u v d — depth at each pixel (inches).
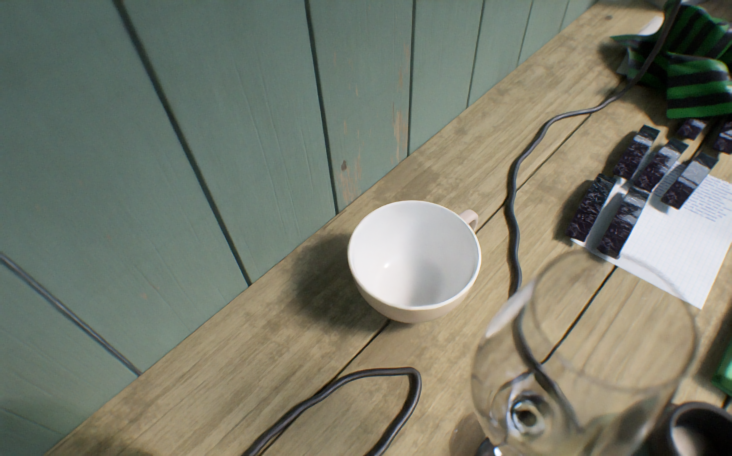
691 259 17.65
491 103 23.58
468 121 22.79
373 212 16.05
